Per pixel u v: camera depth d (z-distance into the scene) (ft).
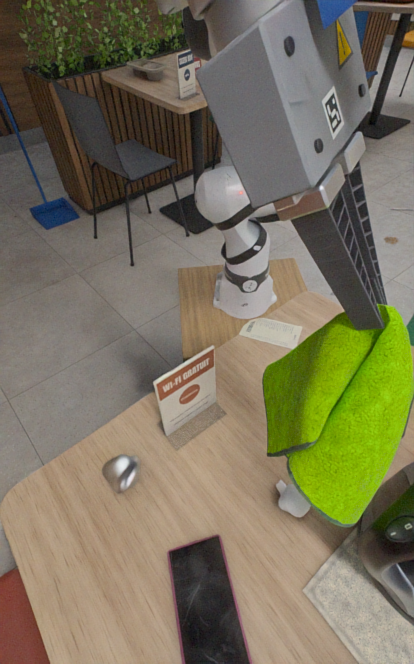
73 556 1.660
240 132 0.577
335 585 1.542
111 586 1.582
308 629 1.471
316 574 1.565
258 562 1.606
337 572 1.568
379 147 9.914
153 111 8.081
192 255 7.276
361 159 9.559
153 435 2.006
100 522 1.738
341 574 1.564
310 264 6.881
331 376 0.920
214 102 0.569
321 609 1.496
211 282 3.828
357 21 7.639
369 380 0.889
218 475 1.845
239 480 1.825
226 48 0.521
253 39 0.498
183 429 2.020
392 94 12.247
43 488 1.858
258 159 0.590
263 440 1.957
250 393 2.155
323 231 0.698
